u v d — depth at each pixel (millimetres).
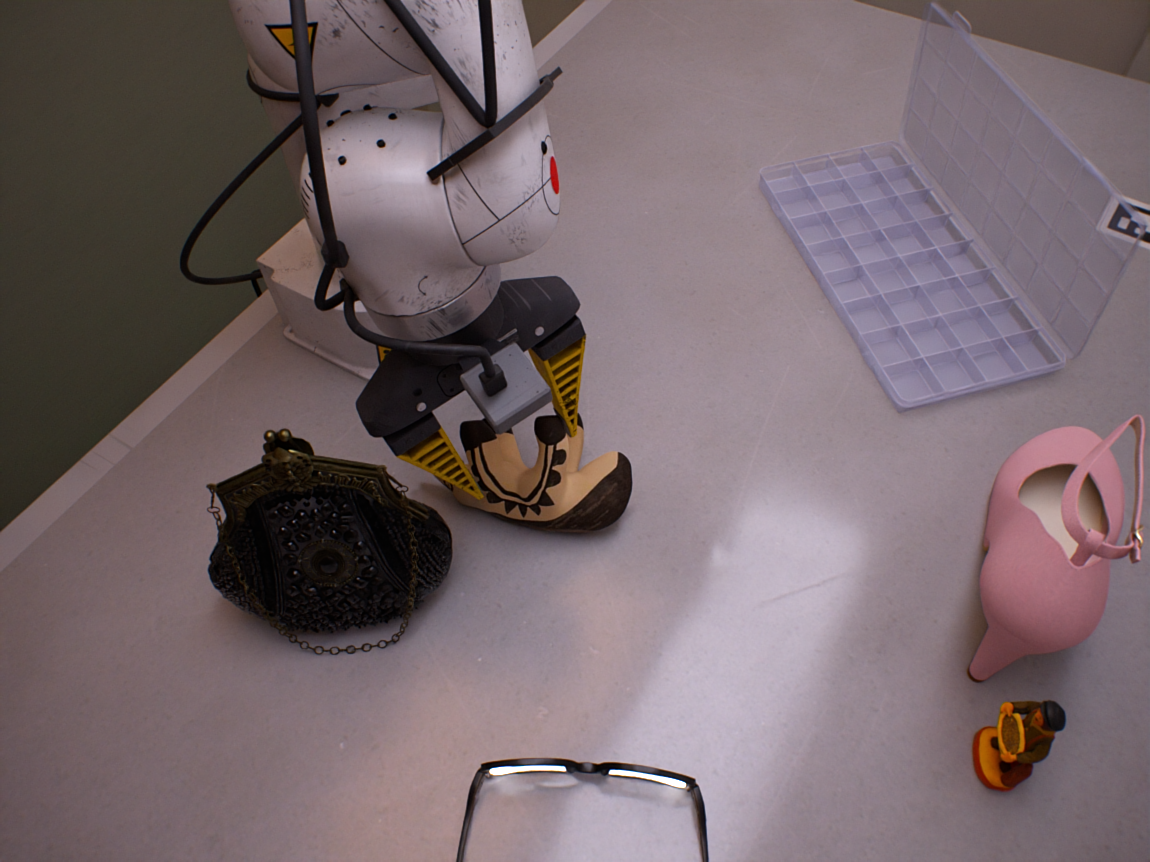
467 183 407
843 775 562
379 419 524
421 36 366
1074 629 492
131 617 633
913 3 1310
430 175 407
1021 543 518
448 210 416
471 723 585
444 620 627
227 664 612
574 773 566
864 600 629
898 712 583
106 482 699
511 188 410
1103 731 574
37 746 583
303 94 315
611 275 815
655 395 736
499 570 648
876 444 703
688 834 544
